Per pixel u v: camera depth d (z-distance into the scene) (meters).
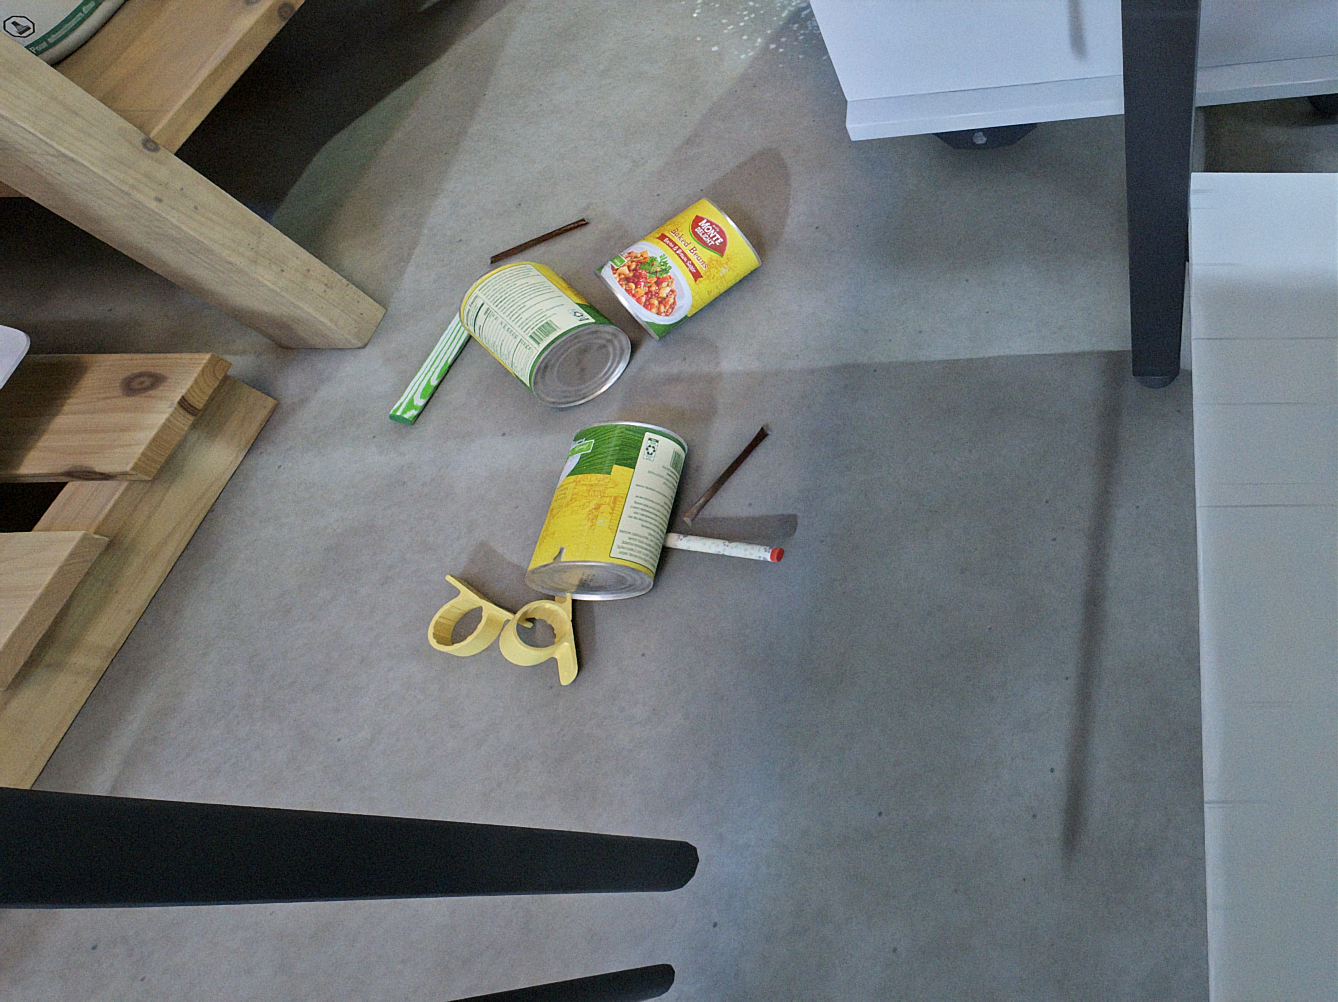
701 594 0.643
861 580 0.651
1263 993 0.342
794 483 0.692
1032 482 0.695
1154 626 0.636
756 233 0.828
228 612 0.634
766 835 0.561
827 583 0.649
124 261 0.802
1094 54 0.761
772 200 0.851
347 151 0.879
